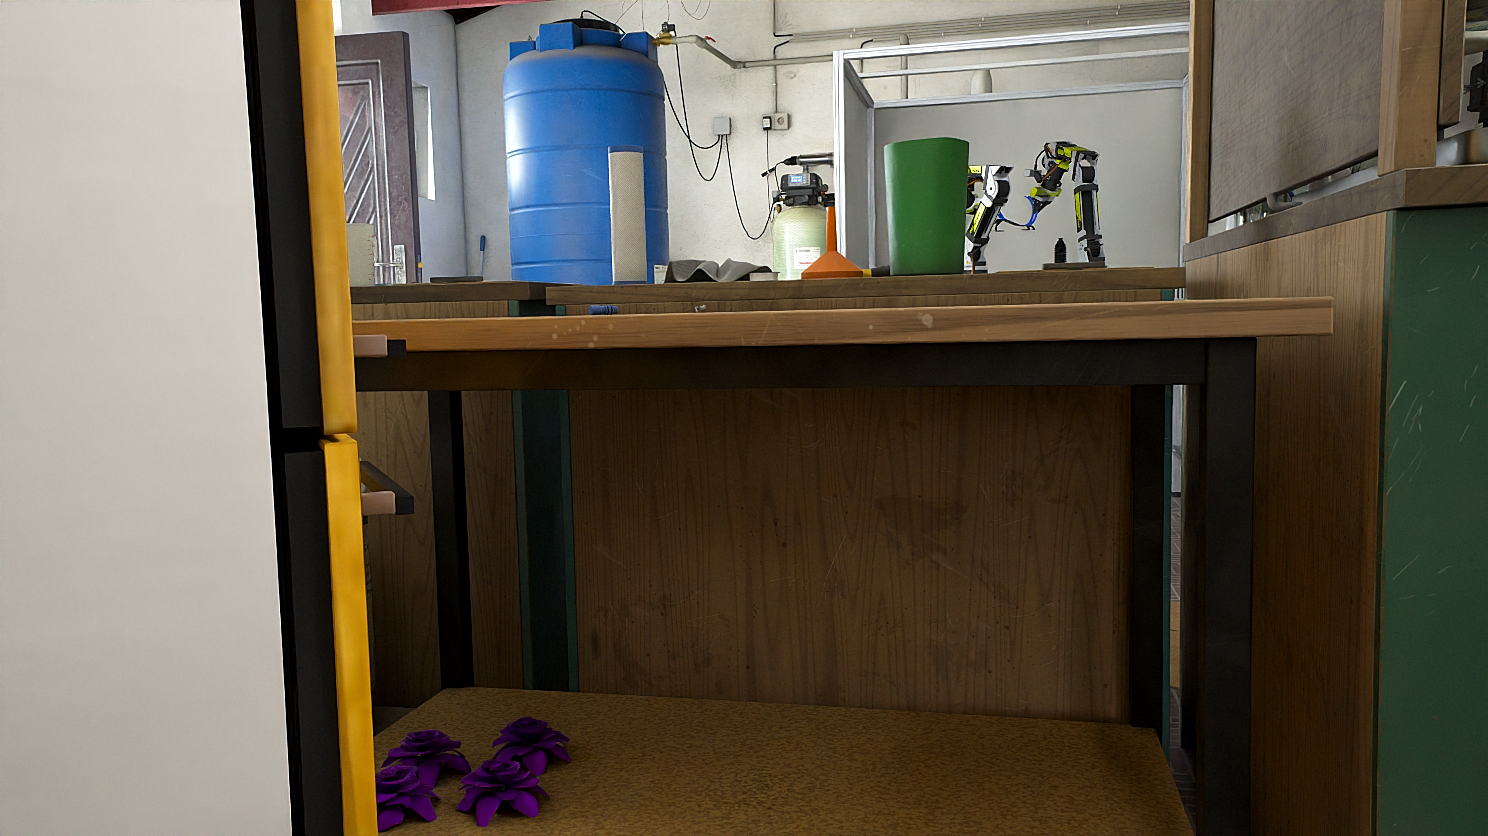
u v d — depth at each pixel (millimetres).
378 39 4880
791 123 6293
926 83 6111
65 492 575
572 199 5440
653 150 5628
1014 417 1710
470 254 6798
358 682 642
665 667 1875
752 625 1834
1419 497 961
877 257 4982
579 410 1866
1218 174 1855
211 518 604
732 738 1589
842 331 1033
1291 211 1272
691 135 6426
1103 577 1703
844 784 1427
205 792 613
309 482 629
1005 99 4778
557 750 1516
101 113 570
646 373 1135
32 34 556
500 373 1171
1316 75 1289
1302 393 1223
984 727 1611
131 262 580
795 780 1443
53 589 576
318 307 618
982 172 3868
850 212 4360
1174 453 4688
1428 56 932
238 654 615
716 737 1595
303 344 622
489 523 1924
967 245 3976
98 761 591
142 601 593
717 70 6358
